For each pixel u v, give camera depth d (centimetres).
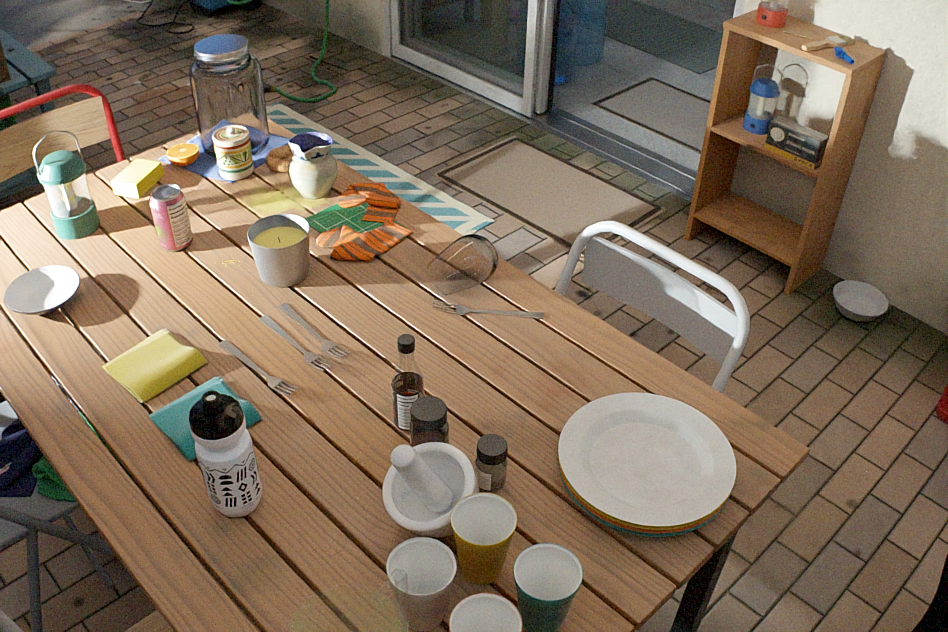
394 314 151.3
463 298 154.3
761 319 266.6
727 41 249.3
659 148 347.5
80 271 158.8
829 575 195.7
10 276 157.5
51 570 192.5
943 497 213.0
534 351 144.1
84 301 152.1
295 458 125.6
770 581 194.7
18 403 132.4
